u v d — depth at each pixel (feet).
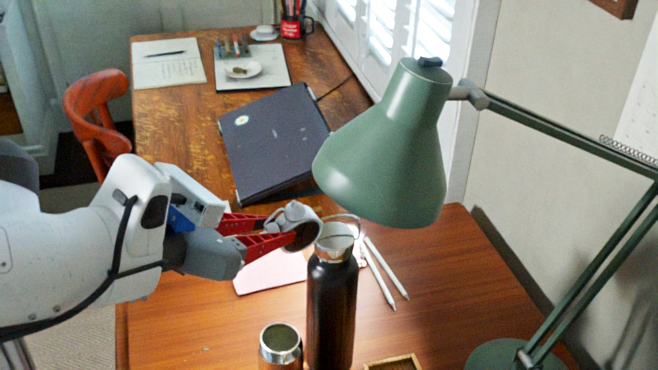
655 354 2.898
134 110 5.781
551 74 3.372
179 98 5.971
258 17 9.664
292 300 3.572
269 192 4.583
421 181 1.897
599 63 2.987
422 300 3.592
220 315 3.472
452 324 3.453
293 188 4.861
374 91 5.851
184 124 5.592
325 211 4.641
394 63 5.249
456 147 4.337
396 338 3.367
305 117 5.063
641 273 2.912
